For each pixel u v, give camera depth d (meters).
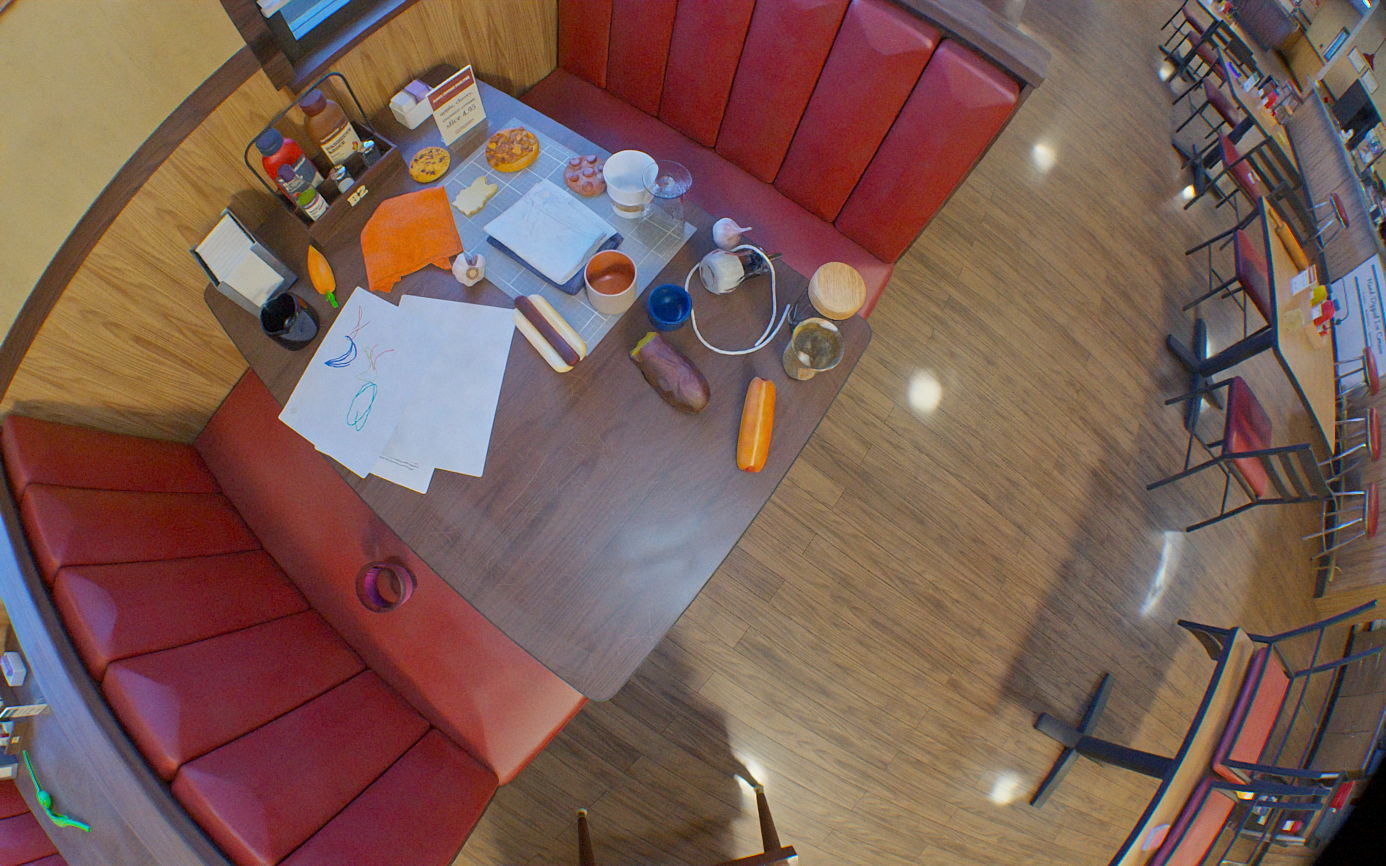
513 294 0.876
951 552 1.399
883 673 1.277
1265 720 0.384
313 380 0.825
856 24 0.839
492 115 1.023
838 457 1.516
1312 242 1.993
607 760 1.206
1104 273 1.757
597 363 0.838
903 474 1.493
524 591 0.715
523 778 1.178
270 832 0.377
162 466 0.871
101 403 0.781
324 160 0.951
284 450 1.065
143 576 0.595
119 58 0.496
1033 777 1.067
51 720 0.501
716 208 1.279
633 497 0.765
